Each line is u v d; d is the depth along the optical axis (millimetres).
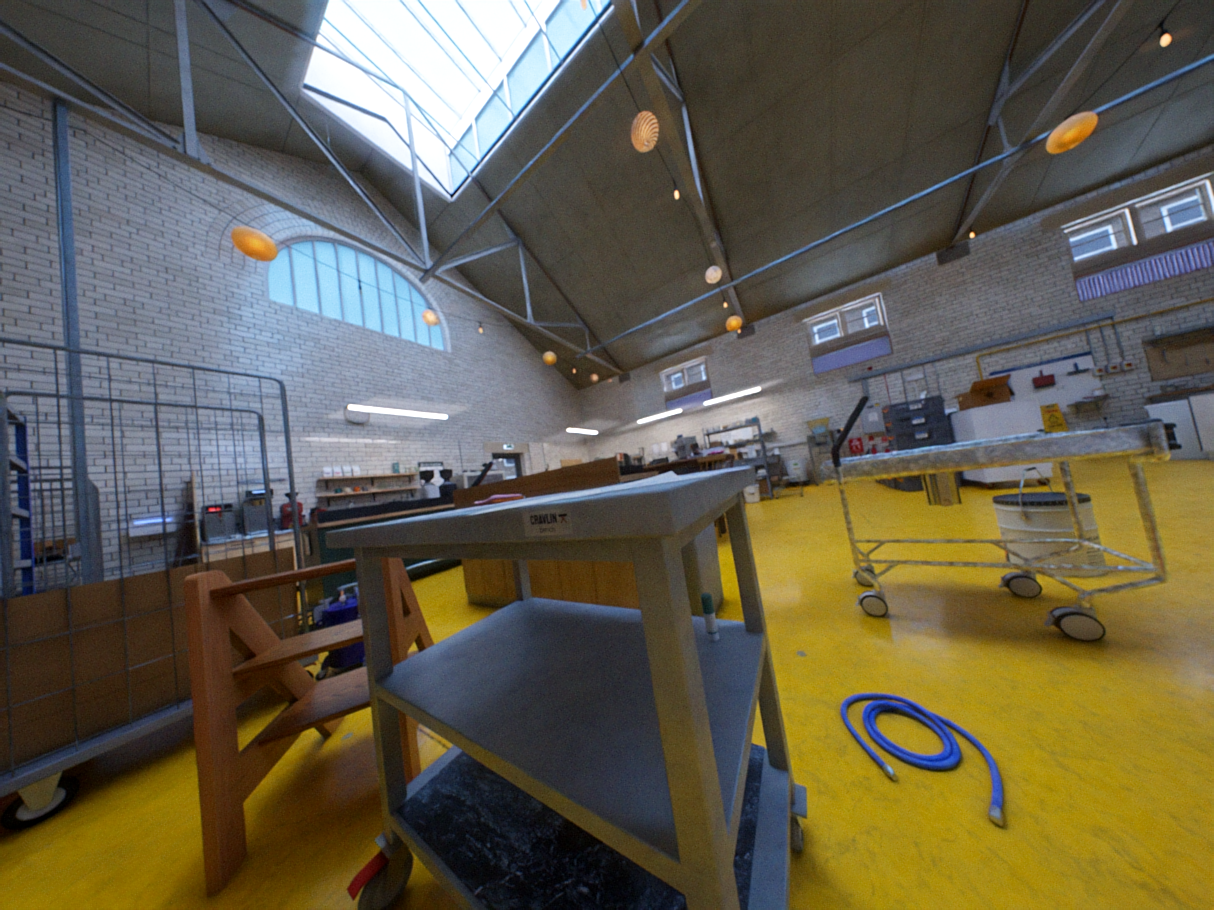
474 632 848
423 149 6070
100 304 3567
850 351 7282
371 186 6376
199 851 825
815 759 811
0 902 775
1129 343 5076
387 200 6607
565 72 4736
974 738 786
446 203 6525
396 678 672
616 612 832
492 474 4942
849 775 758
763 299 7582
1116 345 5144
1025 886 534
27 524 1831
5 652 987
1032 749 752
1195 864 529
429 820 623
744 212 6052
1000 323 5830
